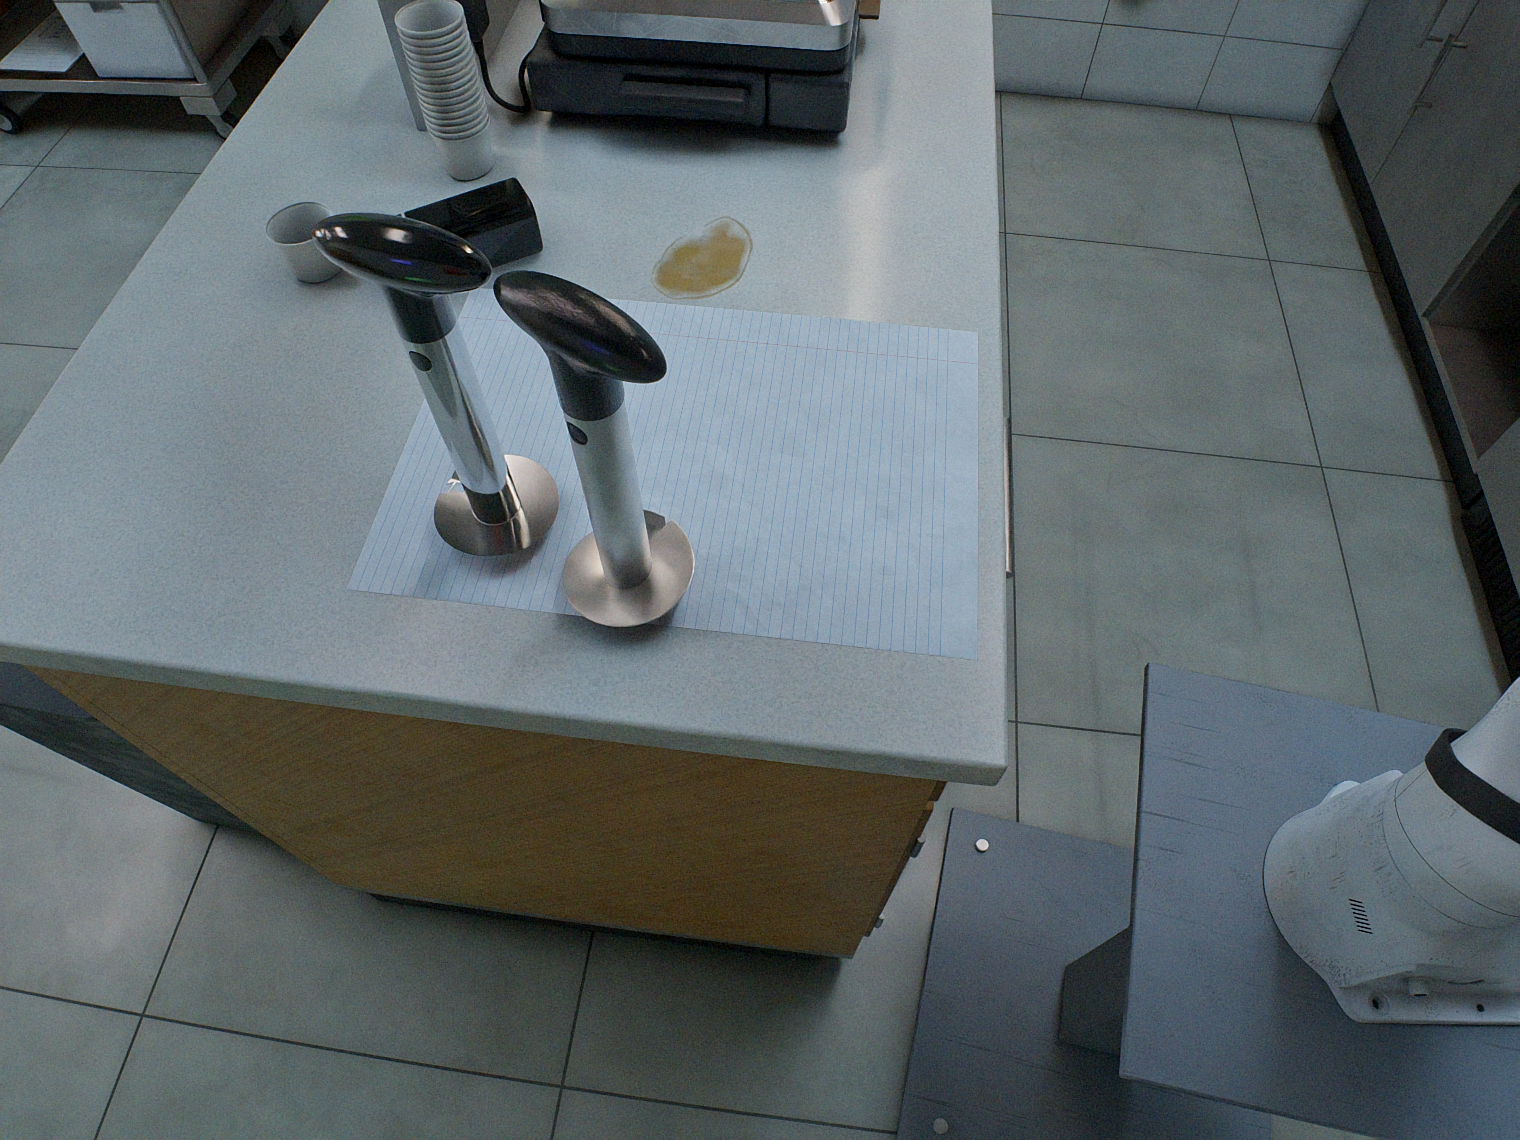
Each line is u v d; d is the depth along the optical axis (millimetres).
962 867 1378
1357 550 1690
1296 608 1625
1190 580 1654
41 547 651
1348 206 2217
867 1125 1212
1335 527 1717
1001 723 586
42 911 1340
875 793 690
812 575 642
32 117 2402
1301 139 2359
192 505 670
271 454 695
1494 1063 656
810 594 634
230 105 2414
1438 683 1549
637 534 571
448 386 529
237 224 836
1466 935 589
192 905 1350
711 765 683
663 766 697
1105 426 1840
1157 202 2210
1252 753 784
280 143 900
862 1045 1263
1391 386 1906
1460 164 1739
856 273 801
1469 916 565
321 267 781
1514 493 1522
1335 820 677
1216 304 2026
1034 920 1338
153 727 780
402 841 995
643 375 423
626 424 497
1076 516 1725
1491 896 539
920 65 973
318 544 653
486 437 577
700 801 755
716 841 844
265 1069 1237
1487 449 1664
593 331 421
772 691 597
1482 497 1672
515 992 1295
